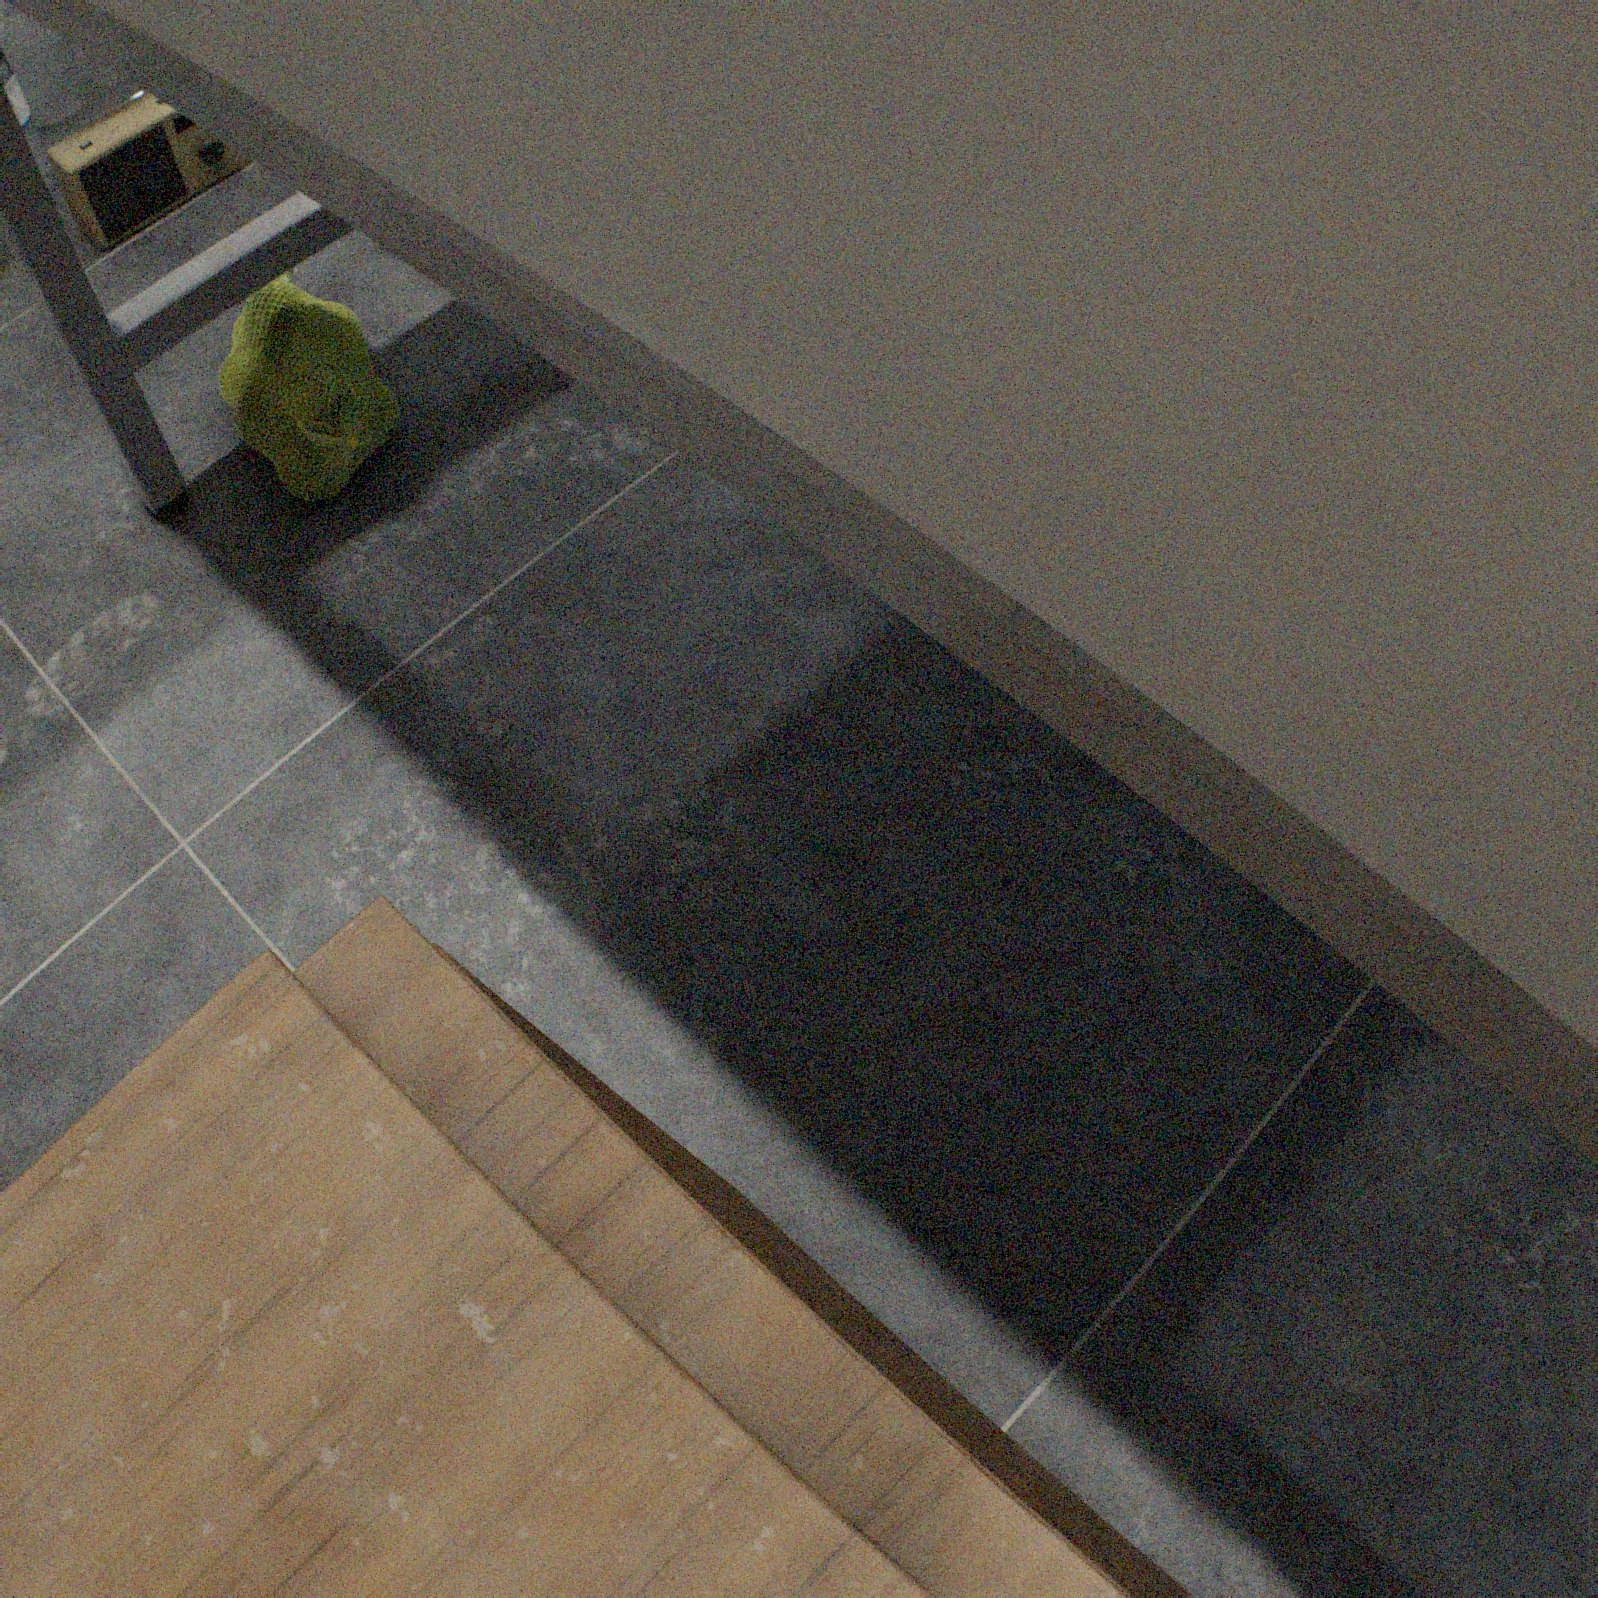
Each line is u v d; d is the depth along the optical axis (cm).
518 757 122.2
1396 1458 92.5
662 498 135.8
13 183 100.8
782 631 127.8
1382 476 24.3
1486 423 21.8
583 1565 26.9
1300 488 26.0
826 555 44.5
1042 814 118.3
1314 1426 94.0
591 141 35.2
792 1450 30.3
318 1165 31.0
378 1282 29.8
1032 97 24.2
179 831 119.5
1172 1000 110.1
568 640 128.0
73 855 118.6
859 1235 102.1
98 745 124.2
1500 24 16.8
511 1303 29.5
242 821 119.8
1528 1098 35.3
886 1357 54.4
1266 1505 91.6
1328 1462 92.7
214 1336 29.1
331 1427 28.2
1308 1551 89.8
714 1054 109.0
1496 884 28.9
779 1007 110.7
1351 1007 109.4
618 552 132.7
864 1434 30.4
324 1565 26.8
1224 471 27.2
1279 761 32.0
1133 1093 106.6
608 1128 34.0
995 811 118.6
